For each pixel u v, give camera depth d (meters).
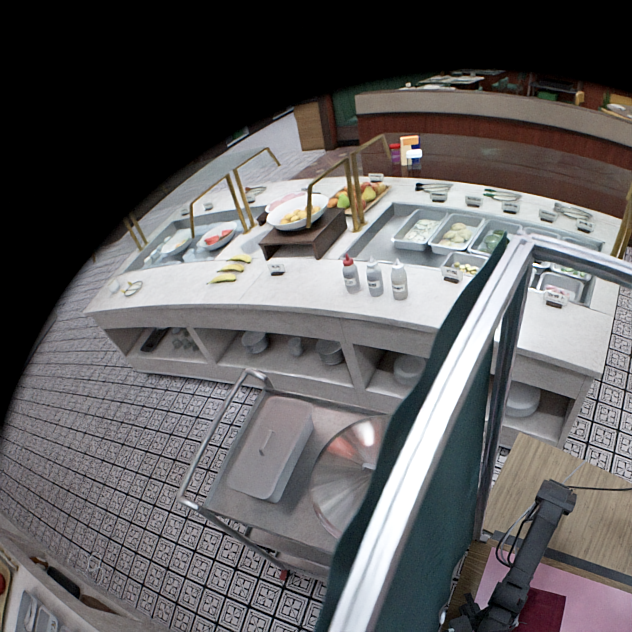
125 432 2.263
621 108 2.767
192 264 1.544
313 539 1.251
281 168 3.195
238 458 1.192
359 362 1.834
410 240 1.660
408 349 1.643
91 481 2.168
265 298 1.460
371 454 1.202
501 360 0.525
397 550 0.264
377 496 0.290
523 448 1.462
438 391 0.285
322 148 3.320
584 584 1.286
